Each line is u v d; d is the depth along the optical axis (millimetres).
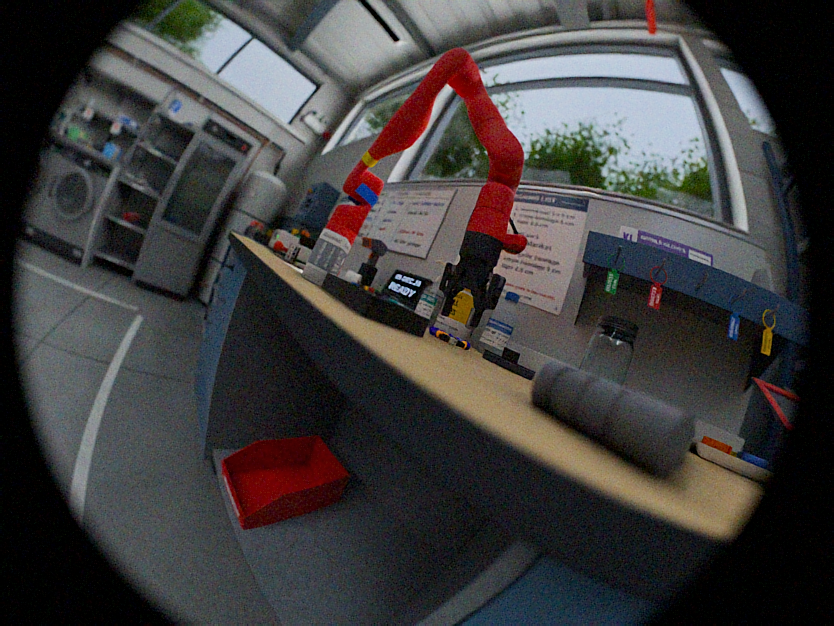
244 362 591
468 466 78
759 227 215
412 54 1766
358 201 692
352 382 127
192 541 281
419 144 1406
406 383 107
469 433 83
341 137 2528
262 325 610
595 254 390
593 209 581
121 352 663
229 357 552
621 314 475
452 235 880
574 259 587
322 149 2512
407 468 701
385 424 106
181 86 1154
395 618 188
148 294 1308
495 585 75
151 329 1008
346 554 429
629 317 460
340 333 146
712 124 350
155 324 1082
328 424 913
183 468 483
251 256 370
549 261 632
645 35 486
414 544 546
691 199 2077
